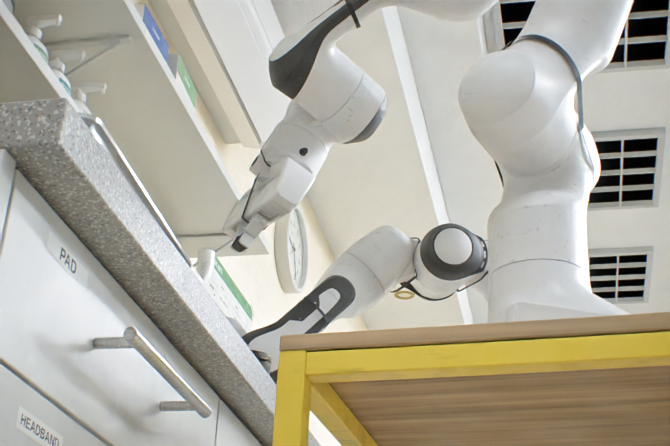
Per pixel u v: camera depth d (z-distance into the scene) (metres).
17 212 0.797
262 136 3.152
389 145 3.850
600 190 4.812
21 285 0.797
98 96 2.205
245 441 1.320
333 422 1.141
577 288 1.177
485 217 4.705
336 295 1.948
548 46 1.282
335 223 4.380
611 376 1.058
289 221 3.732
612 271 5.557
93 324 0.916
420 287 2.092
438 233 1.999
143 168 2.450
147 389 1.025
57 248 0.856
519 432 1.225
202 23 2.711
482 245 2.069
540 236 1.208
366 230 4.421
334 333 1.029
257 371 1.240
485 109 1.232
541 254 1.198
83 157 0.817
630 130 4.416
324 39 1.546
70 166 0.803
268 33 2.943
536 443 1.259
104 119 2.279
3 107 0.802
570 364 0.966
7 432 0.765
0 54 1.576
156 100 2.209
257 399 1.247
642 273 5.562
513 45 1.304
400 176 4.034
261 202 1.554
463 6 1.530
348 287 1.963
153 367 0.945
